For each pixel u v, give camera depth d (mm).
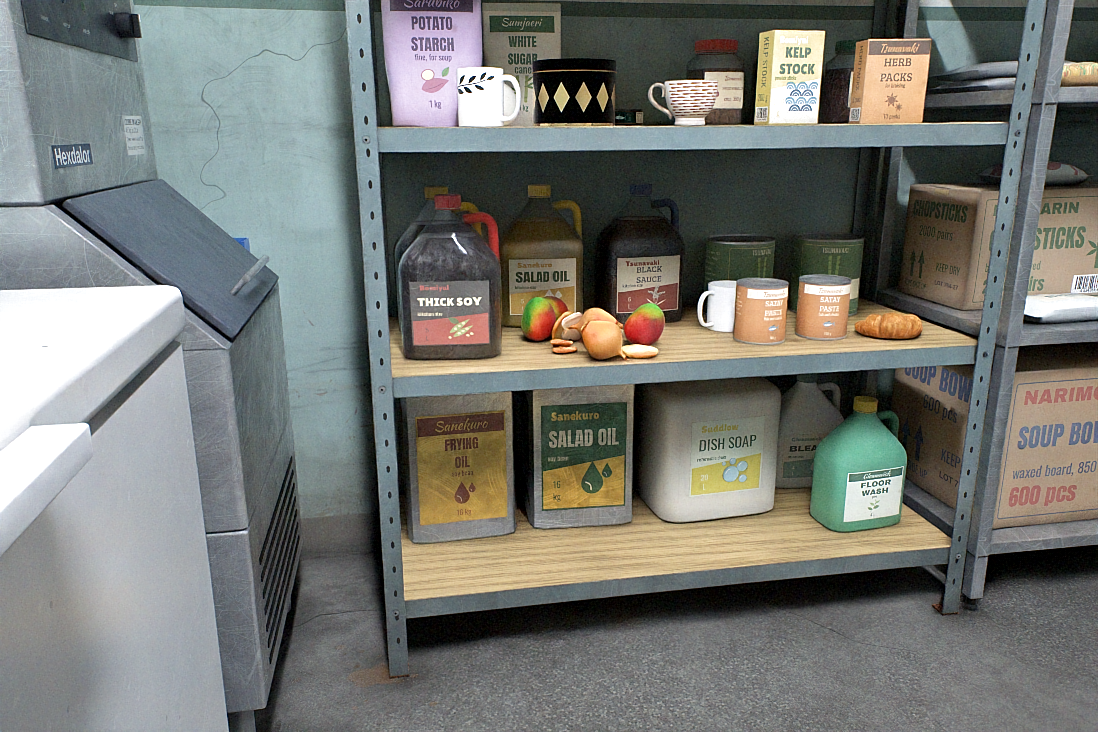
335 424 1987
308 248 1870
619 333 1544
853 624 1787
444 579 1659
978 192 1802
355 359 1955
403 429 1761
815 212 2066
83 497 646
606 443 1825
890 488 1840
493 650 1701
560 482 1836
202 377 1185
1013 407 1782
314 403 1965
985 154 2107
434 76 1537
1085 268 1908
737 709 1529
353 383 1969
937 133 1534
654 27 1880
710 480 1868
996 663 1662
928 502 1991
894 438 1836
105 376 694
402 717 1512
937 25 1997
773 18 1923
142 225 1278
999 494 1835
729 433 1849
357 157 1356
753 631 1762
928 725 1491
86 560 646
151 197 1433
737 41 1764
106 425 702
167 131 1758
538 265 1784
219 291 1306
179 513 904
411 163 1862
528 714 1517
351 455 2014
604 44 1870
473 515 1806
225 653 1302
